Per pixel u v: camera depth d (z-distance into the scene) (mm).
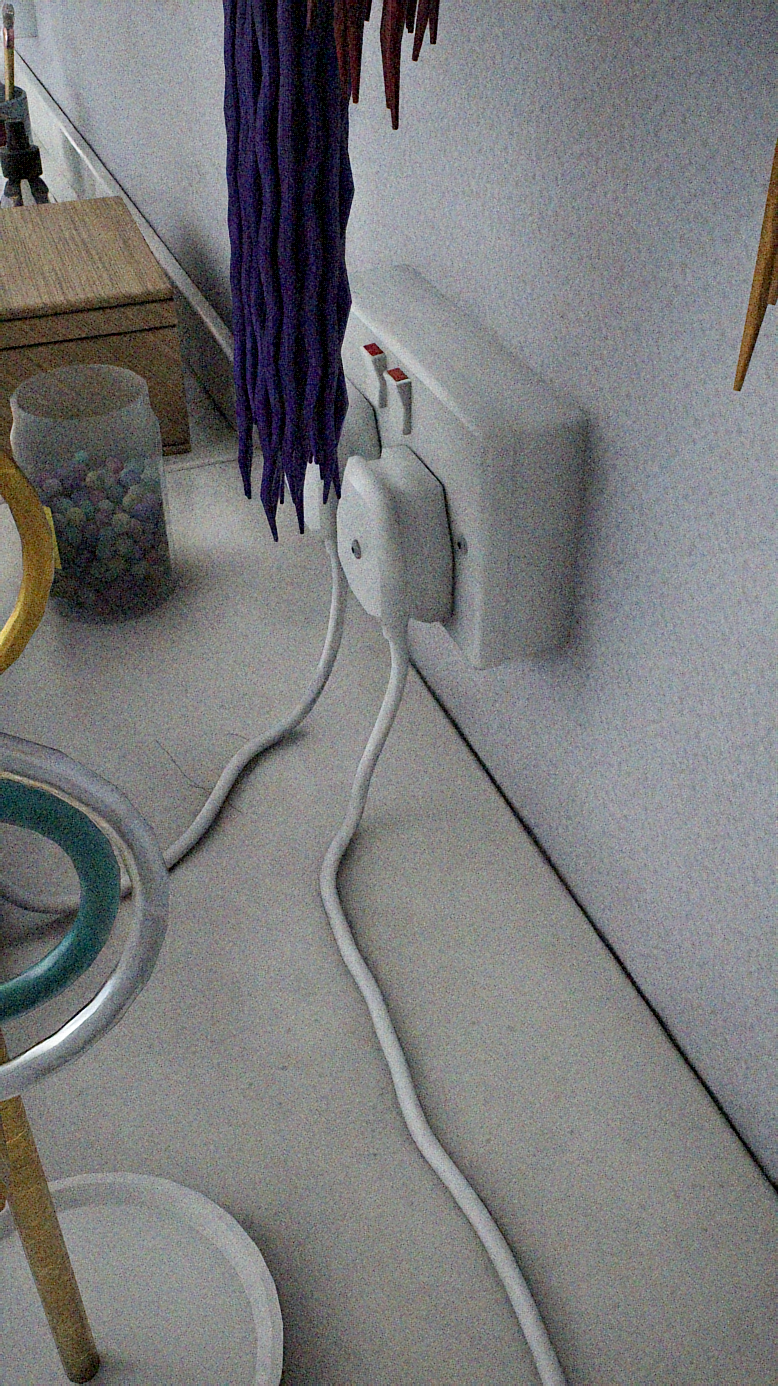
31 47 1263
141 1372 334
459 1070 413
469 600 414
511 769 508
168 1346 339
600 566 398
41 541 250
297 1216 374
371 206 509
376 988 432
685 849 389
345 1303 354
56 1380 333
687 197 312
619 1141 392
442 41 416
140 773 528
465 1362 341
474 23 393
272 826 502
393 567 410
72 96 1106
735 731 347
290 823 504
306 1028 427
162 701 565
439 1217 374
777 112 275
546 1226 371
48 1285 302
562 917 464
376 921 463
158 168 854
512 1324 349
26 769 156
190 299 803
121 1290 351
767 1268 360
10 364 685
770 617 320
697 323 320
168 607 623
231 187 336
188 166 775
